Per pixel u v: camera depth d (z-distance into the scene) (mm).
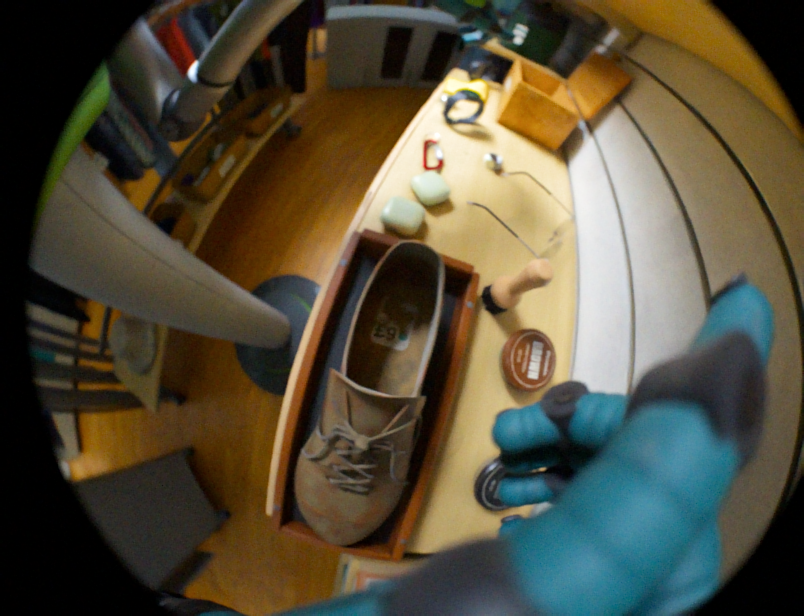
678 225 154
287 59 755
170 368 679
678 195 158
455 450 226
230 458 674
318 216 1091
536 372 242
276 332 669
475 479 212
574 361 298
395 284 215
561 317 302
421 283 220
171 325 247
